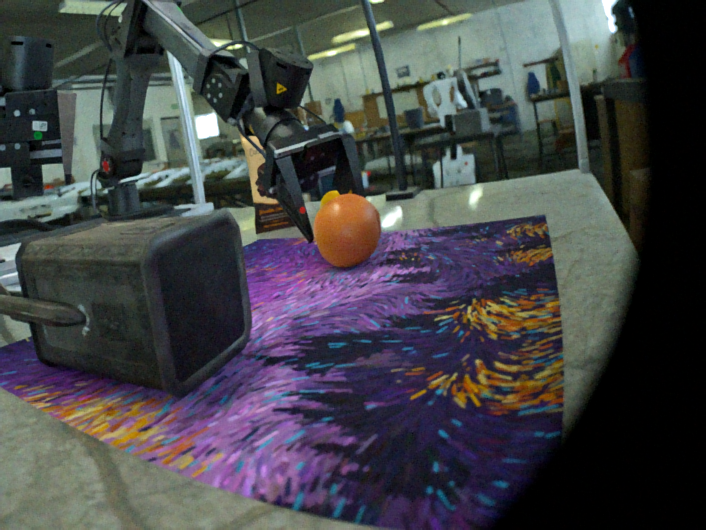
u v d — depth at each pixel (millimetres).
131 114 900
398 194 773
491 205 529
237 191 4341
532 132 7960
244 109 633
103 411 276
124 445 230
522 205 470
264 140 593
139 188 5334
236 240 343
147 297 266
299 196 511
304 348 308
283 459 185
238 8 6426
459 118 2704
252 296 460
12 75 532
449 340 241
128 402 284
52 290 334
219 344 311
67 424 264
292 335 338
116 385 314
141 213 951
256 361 308
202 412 253
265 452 195
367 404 209
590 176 456
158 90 12241
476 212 522
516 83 8616
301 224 518
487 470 114
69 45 8010
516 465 106
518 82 8565
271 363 299
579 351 149
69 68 9824
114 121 923
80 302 315
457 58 9876
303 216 506
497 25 8787
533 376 157
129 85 873
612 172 639
